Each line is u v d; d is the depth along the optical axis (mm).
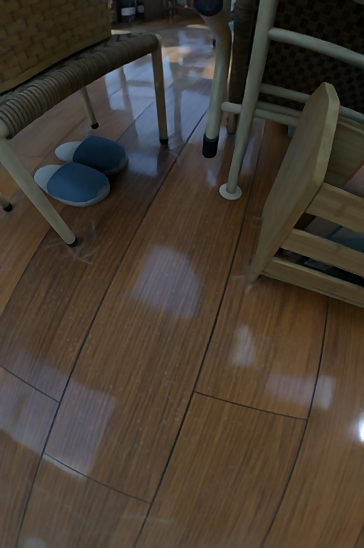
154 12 1571
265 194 485
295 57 275
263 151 551
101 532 230
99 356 351
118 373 341
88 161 488
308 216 322
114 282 403
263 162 531
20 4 124
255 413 315
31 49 180
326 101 156
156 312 381
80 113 660
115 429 305
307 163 193
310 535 218
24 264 419
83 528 230
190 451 293
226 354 353
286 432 300
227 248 429
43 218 466
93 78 253
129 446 295
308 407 314
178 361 349
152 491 266
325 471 267
